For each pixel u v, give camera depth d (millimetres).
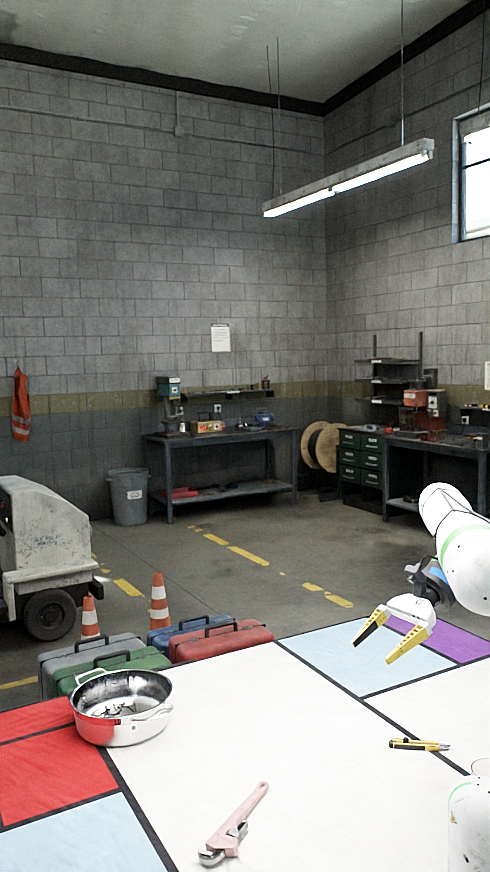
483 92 6415
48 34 6533
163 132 7579
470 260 6720
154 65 7291
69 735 1805
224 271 8100
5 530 4598
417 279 7379
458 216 6921
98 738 1734
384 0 6284
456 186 6871
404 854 1346
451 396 7090
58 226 7112
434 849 1357
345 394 8666
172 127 7621
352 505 7915
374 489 7756
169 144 7622
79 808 1511
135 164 7453
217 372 8177
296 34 6825
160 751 1720
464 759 1651
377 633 2401
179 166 7703
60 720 1881
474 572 1094
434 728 1790
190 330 7954
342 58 7378
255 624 3160
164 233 7690
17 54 6723
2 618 4320
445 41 6762
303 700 1952
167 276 7754
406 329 7593
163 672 2149
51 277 7127
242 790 1557
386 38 6987
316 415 8948
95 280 7354
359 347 8343
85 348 7368
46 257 7084
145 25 6444
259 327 8405
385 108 7595
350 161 8201
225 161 7978
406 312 7571
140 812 1492
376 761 1653
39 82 6890
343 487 8056
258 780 1592
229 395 8157
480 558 1102
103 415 7535
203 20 6443
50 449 7284
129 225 7482
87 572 4567
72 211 7167
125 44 6764
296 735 1775
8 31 6441
